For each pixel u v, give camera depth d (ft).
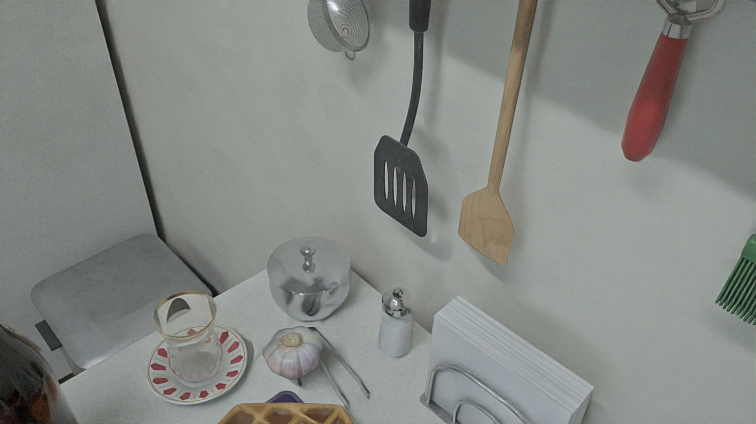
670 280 1.638
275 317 2.469
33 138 3.784
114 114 4.065
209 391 2.158
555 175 1.772
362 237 2.703
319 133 2.600
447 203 2.179
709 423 1.745
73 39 3.663
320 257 2.421
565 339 2.032
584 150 1.663
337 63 2.302
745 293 1.338
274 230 3.348
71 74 3.753
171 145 3.952
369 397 2.193
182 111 3.583
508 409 1.891
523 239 1.977
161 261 4.238
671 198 1.535
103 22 3.909
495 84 1.791
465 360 1.933
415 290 2.571
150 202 4.827
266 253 3.564
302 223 3.068
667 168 1.508
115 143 4.170
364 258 2.767
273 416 2.032
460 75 1.876
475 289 2.271
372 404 2.185
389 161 2.051
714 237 1.495
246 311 2.488
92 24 3.695
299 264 2.389
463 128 1.963
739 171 1.384
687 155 1.457
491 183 1.762
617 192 1.643
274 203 3.205
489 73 1.790
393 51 2.050
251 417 2.015
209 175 3.696
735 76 1.305
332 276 2.363
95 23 3.704
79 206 4.215
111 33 3.888
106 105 3.998
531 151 1.799
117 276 4.107
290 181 2.973
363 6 1.925
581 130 1.643
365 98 2.268
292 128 2.746
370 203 2.541
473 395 1.990
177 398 2.119
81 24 3.653
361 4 2.067
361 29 1.949
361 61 2.194
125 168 4.314
